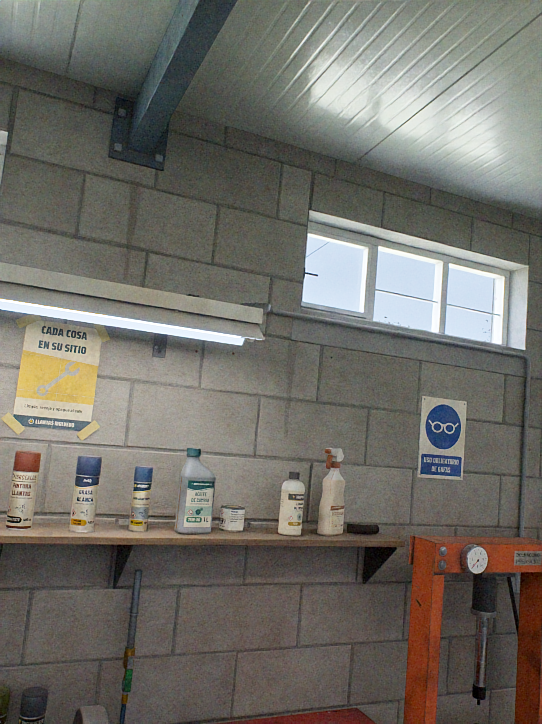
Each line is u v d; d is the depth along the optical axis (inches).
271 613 78.37
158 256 75.42
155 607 72.43
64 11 61.92
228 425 77.68
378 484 86.25
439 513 90.22
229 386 78.09
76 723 55.52
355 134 80.79
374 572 81.75
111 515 71.19
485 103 72.78
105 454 71.24
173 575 73.56
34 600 67.11
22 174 69.54
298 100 74.26
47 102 71.20
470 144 81.56
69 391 69.90
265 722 73.86
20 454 62.98
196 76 70.84
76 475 64.95
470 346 93.45
